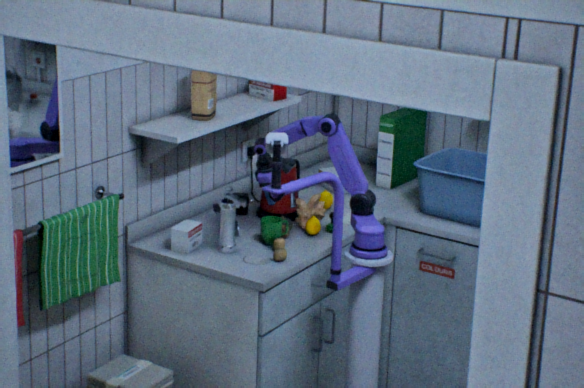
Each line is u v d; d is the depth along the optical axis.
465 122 4.746
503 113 1.227
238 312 3.776
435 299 4.334
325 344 4.156
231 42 1.409
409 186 4.743
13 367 2.054
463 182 4.246
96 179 3.790
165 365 4.031
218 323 3.839
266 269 3.799
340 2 1.321
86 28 1.540
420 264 4.332
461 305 4.276
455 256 4.238
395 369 4.520
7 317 2.015
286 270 3.796
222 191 4.429
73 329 3.842
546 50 1.196
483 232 1.276
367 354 3.801
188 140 4.192
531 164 1.224
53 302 3.575
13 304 2.027
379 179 4.713
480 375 1.325
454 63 1.245
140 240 4.026
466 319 4.279
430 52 1.258
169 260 3.889
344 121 5.081
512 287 1.273
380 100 1.309
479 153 4.540
